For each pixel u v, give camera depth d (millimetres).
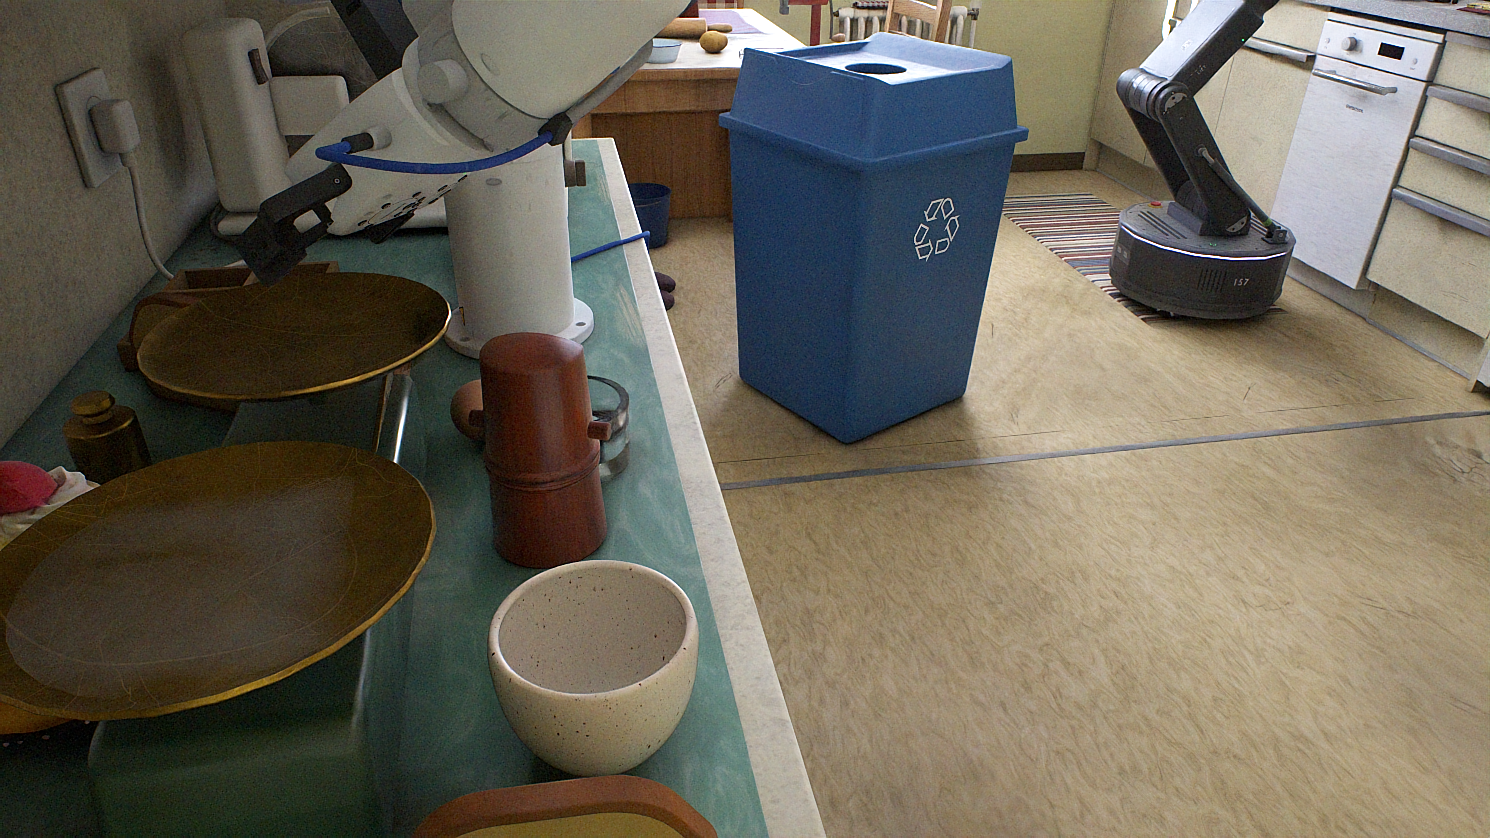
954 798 1462
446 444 670
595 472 553
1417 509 2140
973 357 2765
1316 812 1447
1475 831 1420
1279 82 3221
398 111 484
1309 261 3144
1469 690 1666
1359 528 2075
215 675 322
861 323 2155
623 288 916
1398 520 2102
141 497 409
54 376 738
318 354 529
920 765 1515
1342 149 2971
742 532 2033
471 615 520
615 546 574
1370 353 2829
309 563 374
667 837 329
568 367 507
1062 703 1631
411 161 496
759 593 1865
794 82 2071
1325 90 3016
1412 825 1428
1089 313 3048
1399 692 1661
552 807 314
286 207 493
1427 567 1961
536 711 383
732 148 2294
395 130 488
